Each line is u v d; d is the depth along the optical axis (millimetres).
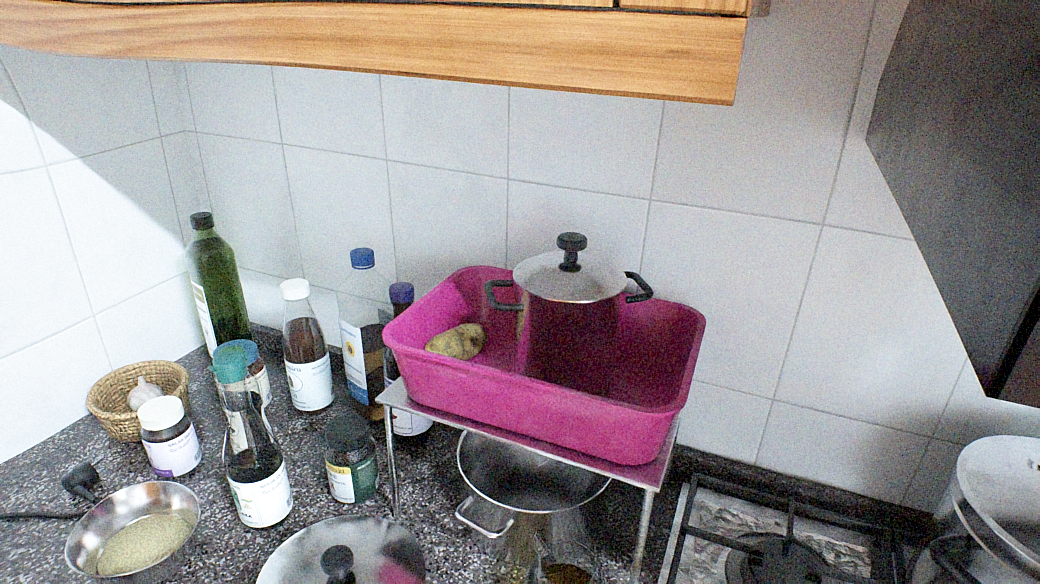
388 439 714
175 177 1014
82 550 649
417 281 943
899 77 489
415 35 412
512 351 779
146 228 981
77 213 861
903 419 722
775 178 667
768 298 728
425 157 839
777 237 693
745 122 655
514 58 395
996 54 281
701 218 719
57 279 852
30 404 848
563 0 362
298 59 464
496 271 812
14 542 711
